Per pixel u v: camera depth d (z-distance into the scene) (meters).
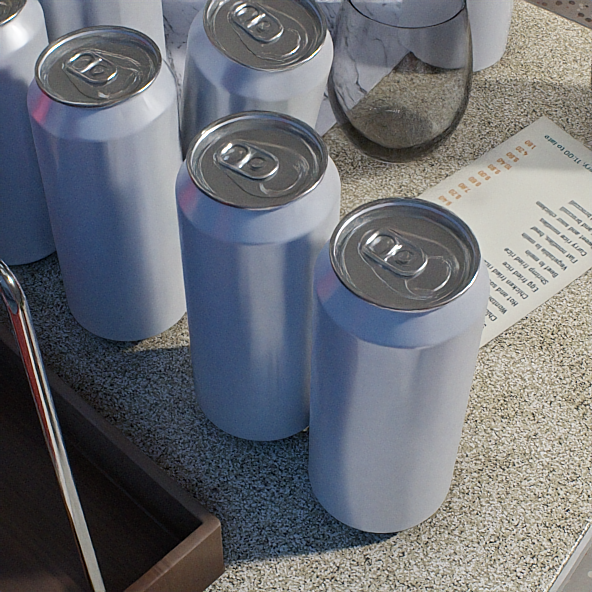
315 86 0.523
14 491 0.540
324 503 0.529
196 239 0.465
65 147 0.496
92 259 0.549
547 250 0.645
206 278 0.478
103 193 0.514
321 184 0.460
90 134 0.490
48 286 0.628
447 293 0.424
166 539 0.525
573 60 0.753
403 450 0.473
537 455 0.561
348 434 0.473
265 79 0.509
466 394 0.471
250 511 0.542
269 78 0.509
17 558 0.518
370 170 0.685
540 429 0.570
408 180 0.680
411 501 0.506
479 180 0.679
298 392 0.534
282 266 0.464
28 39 0.534
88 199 0.518
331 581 0.519
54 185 0.522
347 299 0.424
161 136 0.508
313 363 0.471
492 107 0.722
